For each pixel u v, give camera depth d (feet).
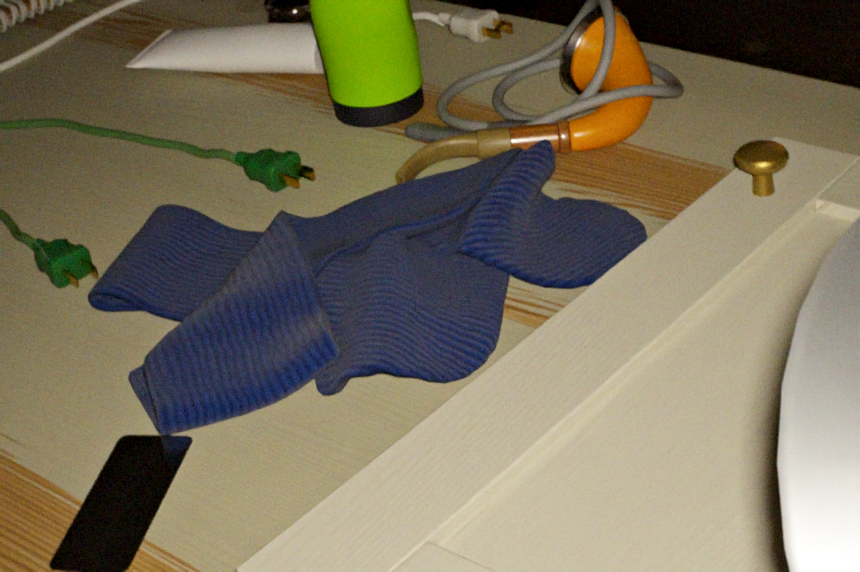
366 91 3.264
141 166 3.303
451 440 2.255
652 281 2.543
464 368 2.485
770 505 2.077
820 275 1.349
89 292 2.879
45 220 3.152
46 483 2.395
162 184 3.217
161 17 4.049
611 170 3.015
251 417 2.476
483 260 2.679
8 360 2.715
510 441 2.235
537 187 2.825
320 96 3.483
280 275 2.658
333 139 3.288
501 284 2.649
